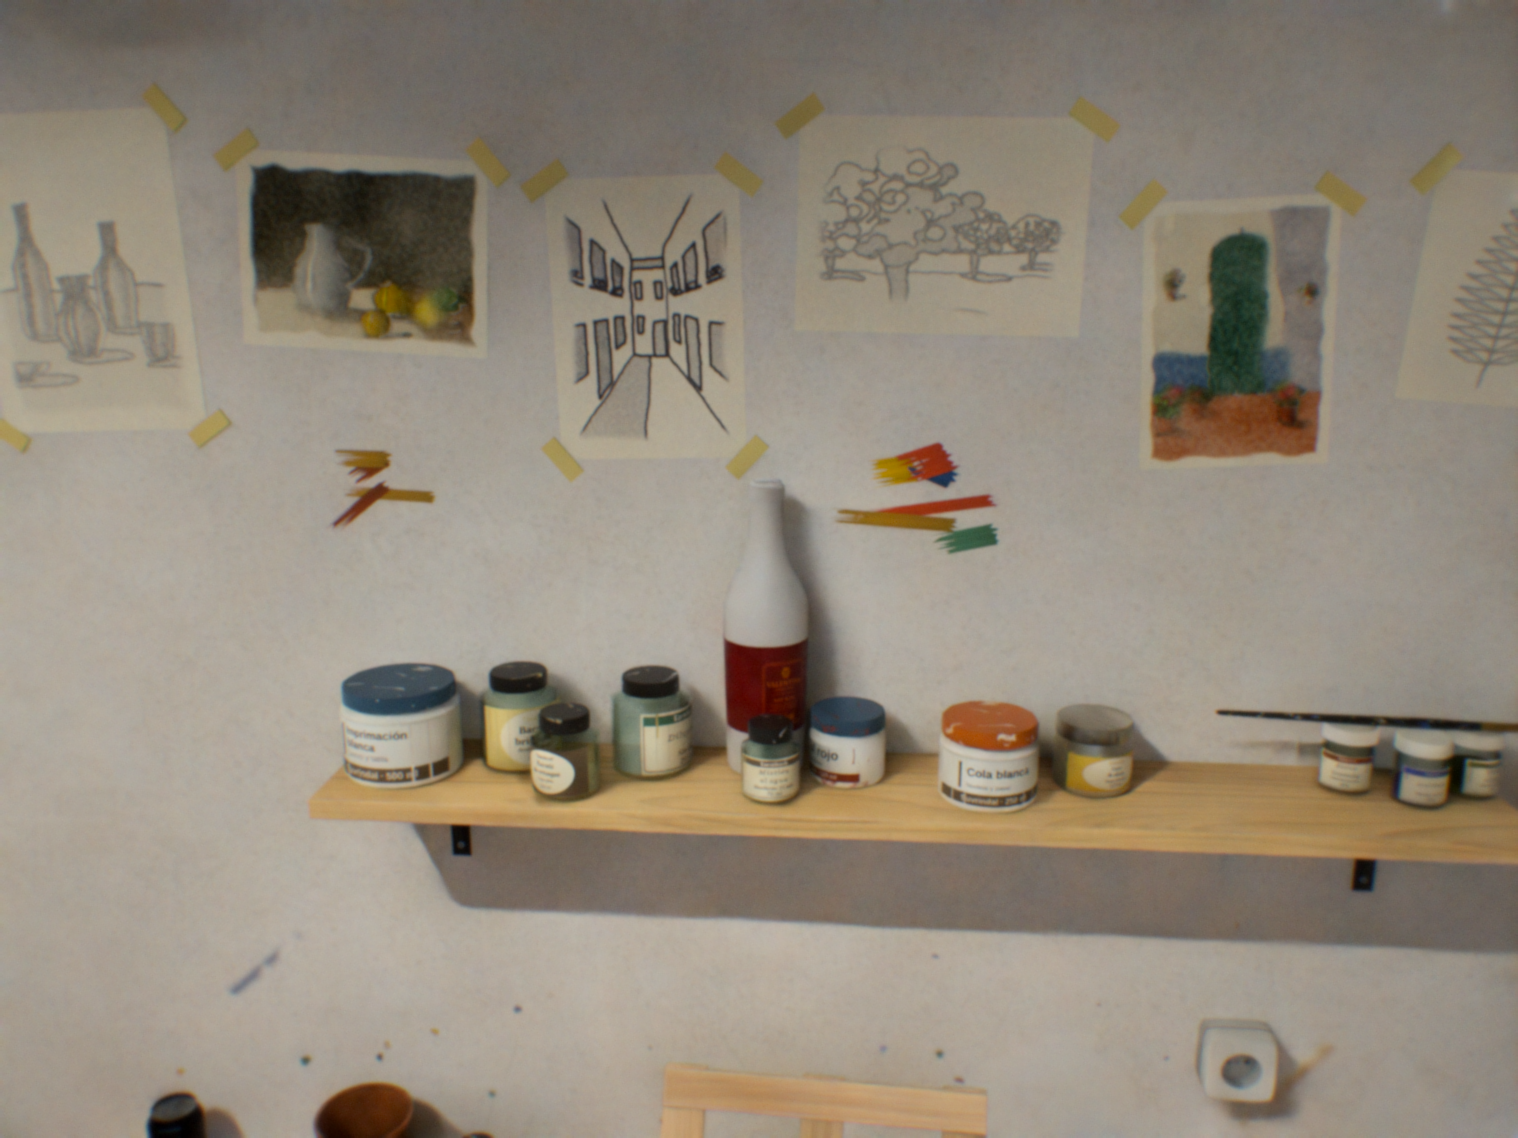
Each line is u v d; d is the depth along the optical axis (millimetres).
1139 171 1150
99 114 1212
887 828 1153
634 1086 1428
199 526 1307
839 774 1210
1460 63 1107
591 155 1185
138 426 1285
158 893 1418
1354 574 1222
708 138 1173
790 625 1200
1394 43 1107
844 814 1164
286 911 1410
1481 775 1180
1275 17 1110
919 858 1332
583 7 1154
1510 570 1209
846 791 1212
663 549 1273
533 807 1178
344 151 1203
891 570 1259
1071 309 1182
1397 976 1320
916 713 1293
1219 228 1155
